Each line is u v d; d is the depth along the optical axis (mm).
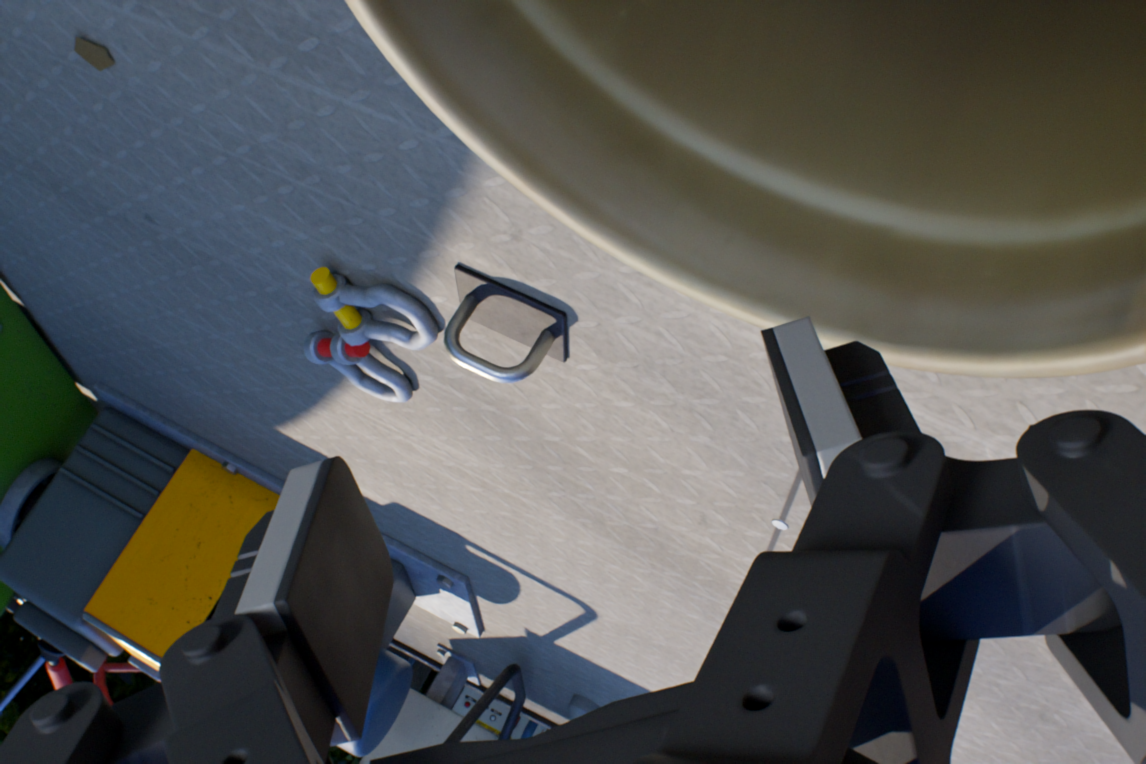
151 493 1723
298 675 141
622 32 354
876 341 327
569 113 350
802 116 358
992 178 331
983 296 318
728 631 101
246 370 1357
